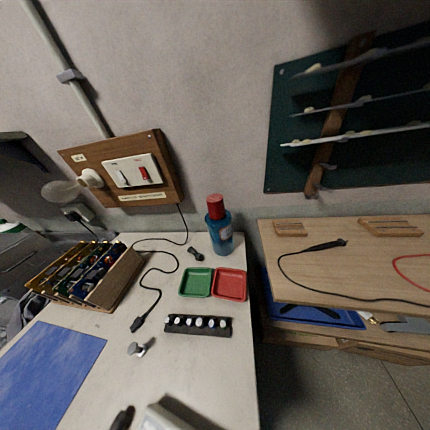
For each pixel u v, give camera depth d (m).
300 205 0.400
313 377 0.635
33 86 0.309
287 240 0.361
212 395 0.208
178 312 0.311
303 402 0.586
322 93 0.239
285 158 0.318
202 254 0.441
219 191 0.414
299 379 0.637
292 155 0.311
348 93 0.226
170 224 0.556
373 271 0.263
